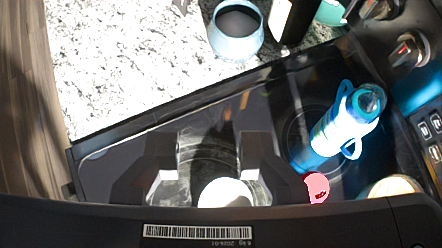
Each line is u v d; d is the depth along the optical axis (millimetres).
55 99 1499
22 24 1647
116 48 573
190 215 111
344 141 432
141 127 523
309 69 574
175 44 579
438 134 382
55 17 594
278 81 563
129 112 533
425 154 424
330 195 501
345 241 104
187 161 510
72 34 581
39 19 1660
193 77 559
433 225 106
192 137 523
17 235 97
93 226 104
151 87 550
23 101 1486
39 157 1396
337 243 103
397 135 529
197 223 109
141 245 101
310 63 577
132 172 133
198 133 526
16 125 1441
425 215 109
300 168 514
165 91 548
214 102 542
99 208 111
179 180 499
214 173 506
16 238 96
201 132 527
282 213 113
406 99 433
